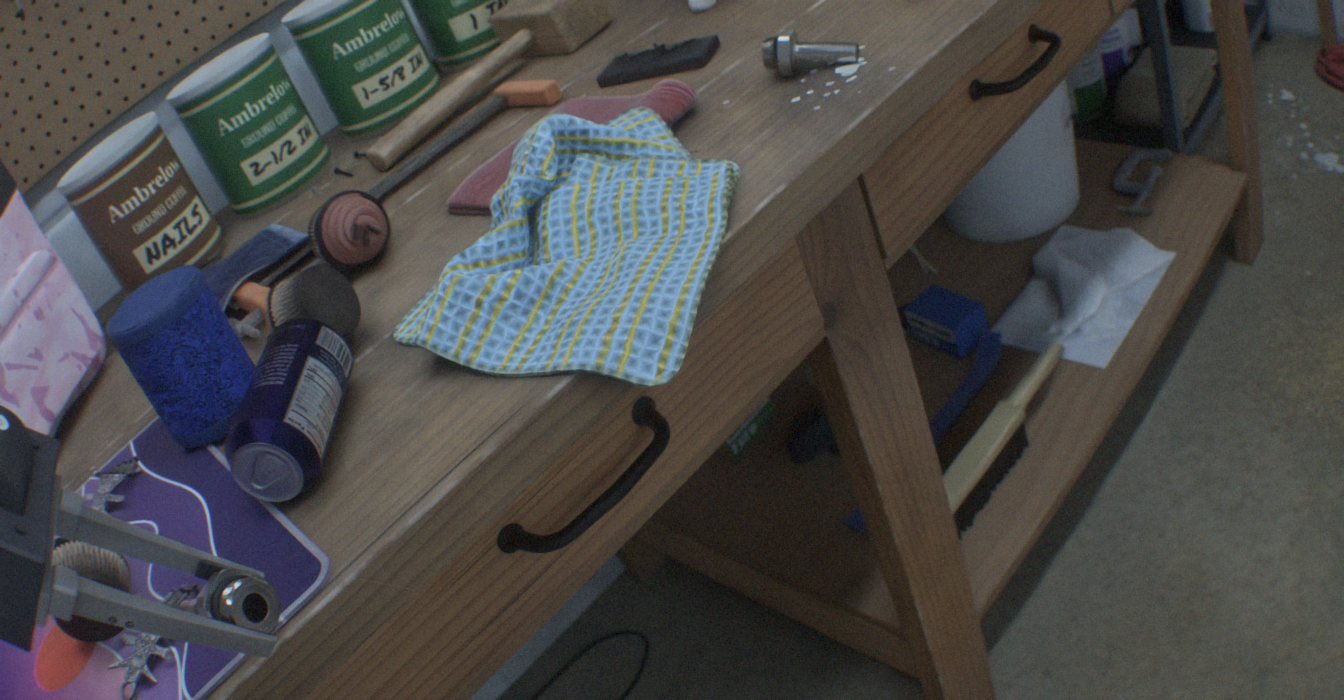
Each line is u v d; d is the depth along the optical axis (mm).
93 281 1015
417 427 578
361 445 585
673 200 659
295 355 585
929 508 1008
